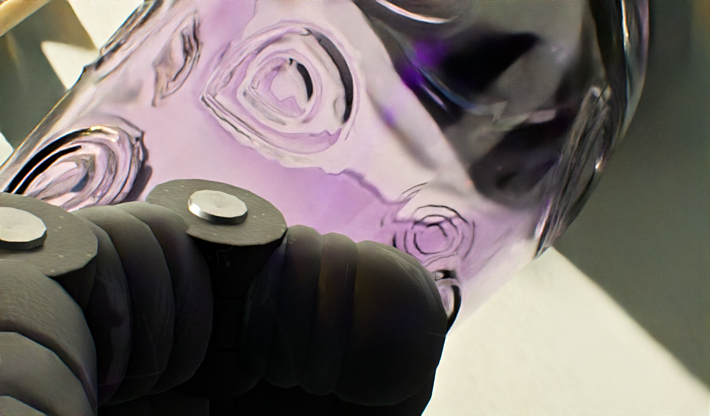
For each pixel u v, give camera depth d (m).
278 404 0.130
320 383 0.115
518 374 0.452
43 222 0.103
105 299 0.102
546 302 0.425
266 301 0.112
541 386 0.448
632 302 0.401
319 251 0.115
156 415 0.124
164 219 0.109
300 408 0.131
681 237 0.376
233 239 0.110
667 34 0.345
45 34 0.539
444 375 0.479
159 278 0.106
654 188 0.373
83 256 0.100
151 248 0.106
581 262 0.406
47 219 0.104
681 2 0.337
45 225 0.103
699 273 0.378
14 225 0.101
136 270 0.105
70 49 0.532
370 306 0.113
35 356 0.086
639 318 0.402
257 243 0.111
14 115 0.588
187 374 0.111
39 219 0.102
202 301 0.108
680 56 0.346
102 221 0.107
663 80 0.353
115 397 0.107
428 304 0.115
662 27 0.345
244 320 0.112
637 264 0.392
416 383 0.116
